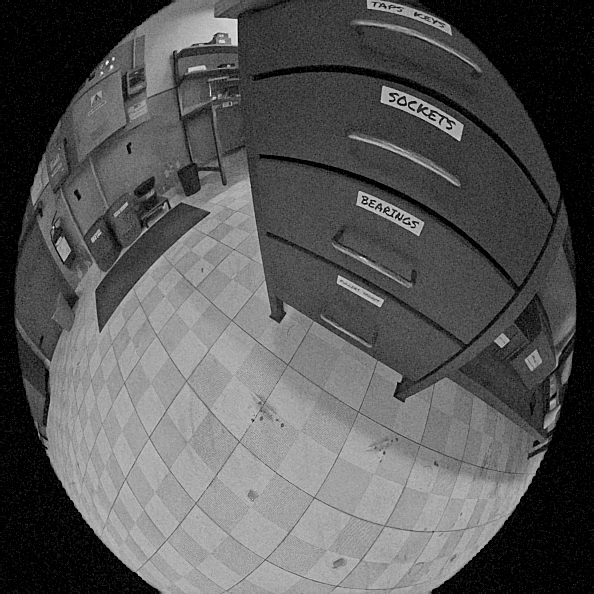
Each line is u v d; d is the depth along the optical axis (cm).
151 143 102.7
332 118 18.0
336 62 11.5
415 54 5.2
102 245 84.2
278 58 13.4
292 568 21.4
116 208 85.6
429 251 21.7
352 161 21.0
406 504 31.8
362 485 39.5
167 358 62.8
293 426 52.0
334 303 44.2
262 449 47.6
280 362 64.2
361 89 13.0
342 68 13.5
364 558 21.3
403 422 49.7
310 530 31.6
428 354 33.7
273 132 23.9
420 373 39.3
